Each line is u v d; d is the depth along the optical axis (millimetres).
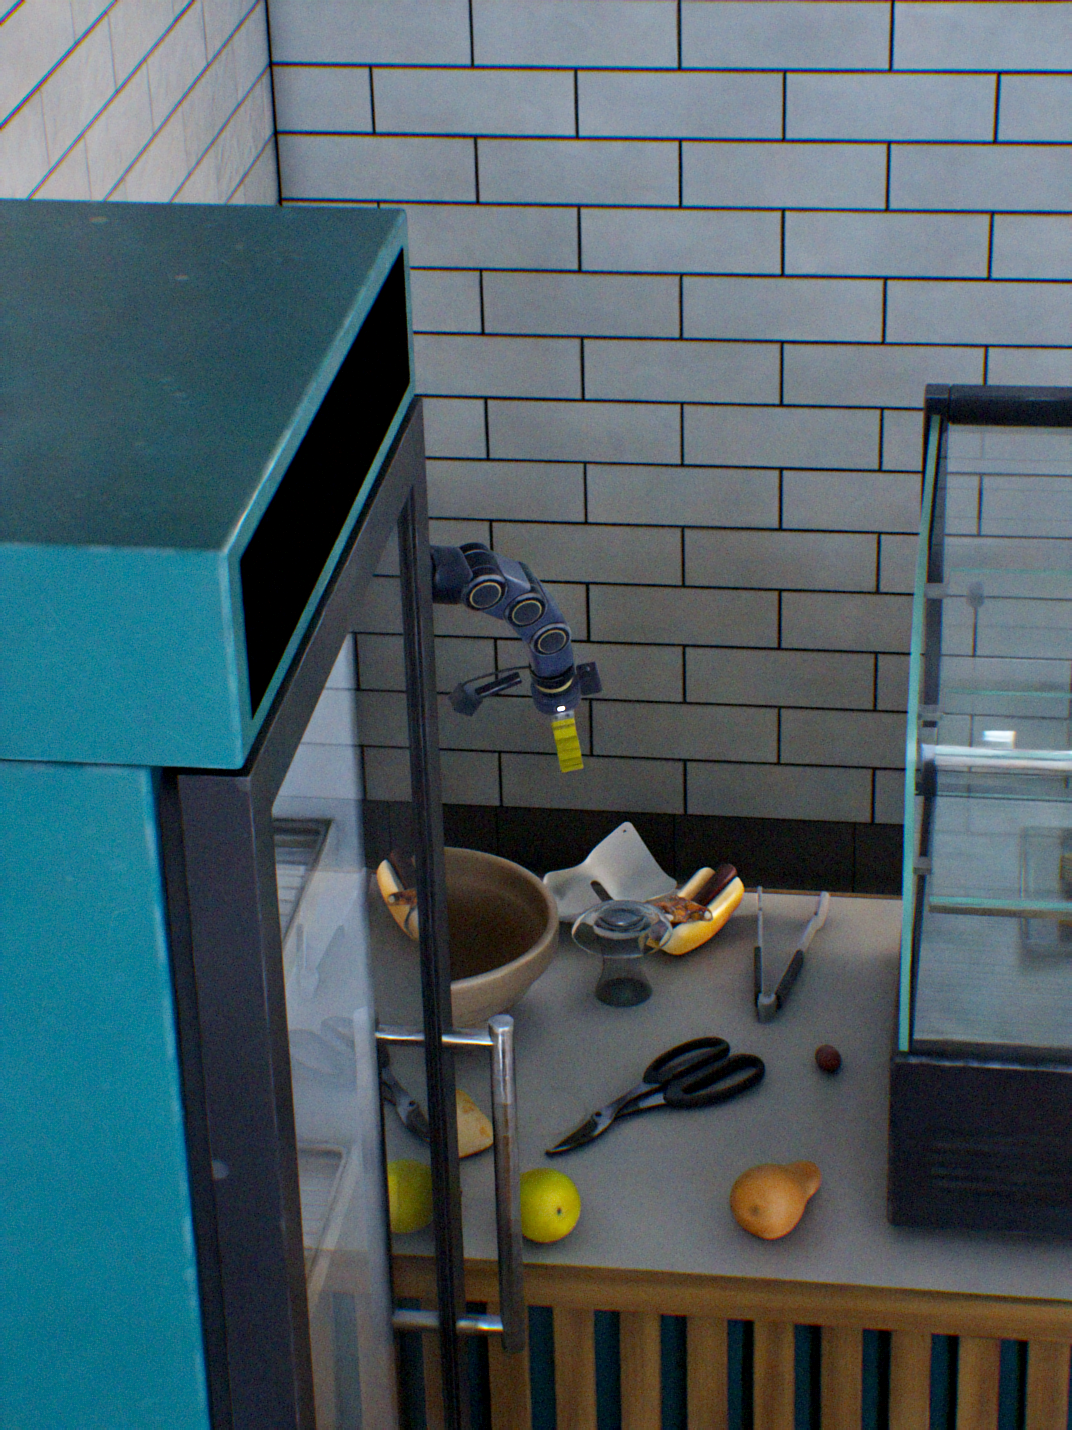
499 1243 2892
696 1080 3268
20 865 2098
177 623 2000
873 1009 3397
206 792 2053
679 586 5191
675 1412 3133
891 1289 2991
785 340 4974
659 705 5291
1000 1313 2975
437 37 4832
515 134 4883
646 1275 3018
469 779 5407
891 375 4973
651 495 5121
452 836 5462
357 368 2342
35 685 2035
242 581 2018
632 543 5165
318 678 2237
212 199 4574
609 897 3610
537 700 3334
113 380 2219
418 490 2583
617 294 4976
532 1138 3213
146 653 2013
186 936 2120
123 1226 2221
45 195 3801
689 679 5262
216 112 4580
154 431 2139
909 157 4813
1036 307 4892
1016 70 4733
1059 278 4865
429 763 2684
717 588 5183
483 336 5041
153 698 2027
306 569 2200
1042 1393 3039
